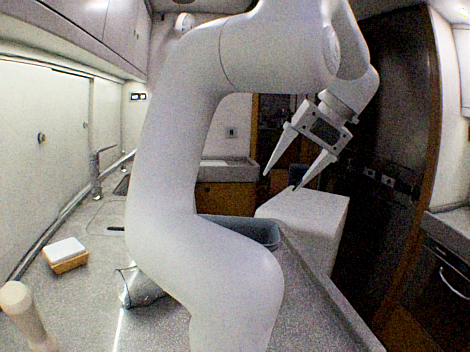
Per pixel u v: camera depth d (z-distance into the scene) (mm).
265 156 3340
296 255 680
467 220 853
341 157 1798
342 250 1739
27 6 209
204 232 201
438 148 887
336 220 1048
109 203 1004
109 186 1216
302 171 3284
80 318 389
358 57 259
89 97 1096
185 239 197
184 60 220
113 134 1563
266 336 186
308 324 438
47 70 605
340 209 1173
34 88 546
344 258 1702
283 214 1109
